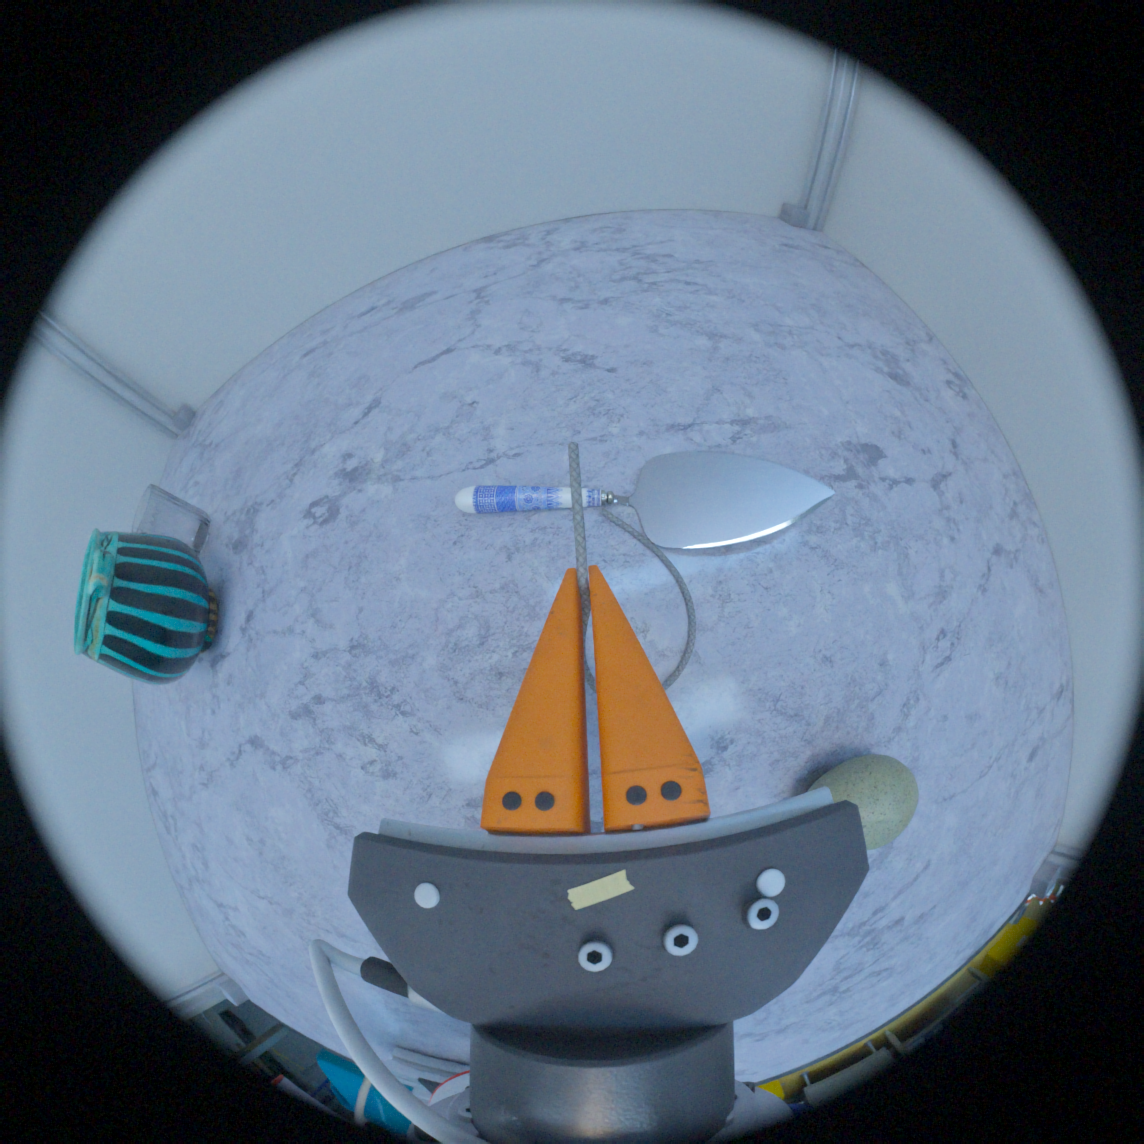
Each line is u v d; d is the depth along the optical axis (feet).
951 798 0.396
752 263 0.921
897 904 0.339
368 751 0.639
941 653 0.511
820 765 0.515
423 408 0.863
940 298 0.603
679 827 0.201
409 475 0.804
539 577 0.691
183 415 1.228
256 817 0.613
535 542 0.711
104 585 0.335
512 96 0.466
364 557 0.762
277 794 0.629
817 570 0.617
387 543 0.761
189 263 0.521
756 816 0.191
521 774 0.230
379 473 0.823
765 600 0.619
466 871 0.167
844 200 0.716
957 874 0.295
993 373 0.525
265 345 1.257
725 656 0.604
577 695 0.293
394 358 0.960
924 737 0.471
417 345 0.960
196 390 1.208
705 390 0.762
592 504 0.687
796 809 0.185
